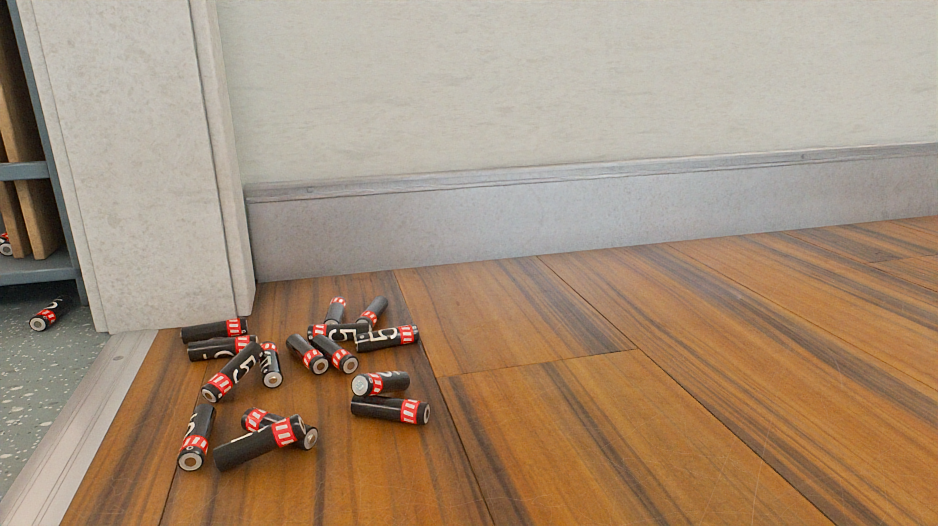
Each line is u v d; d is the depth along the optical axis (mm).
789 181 732
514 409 392
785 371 432
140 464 345
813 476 328
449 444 358
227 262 508
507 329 502
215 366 450
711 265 639
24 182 539
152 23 439
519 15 600
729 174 708
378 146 606
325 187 599
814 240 714
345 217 610
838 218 769
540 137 646
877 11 700
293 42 557
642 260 656
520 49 611
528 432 368
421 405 373
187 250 495
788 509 305
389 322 518
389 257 636
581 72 635
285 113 575
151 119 458
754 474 330
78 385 427
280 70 562
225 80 514
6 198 548
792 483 323
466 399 403
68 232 533
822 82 712
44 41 426
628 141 673
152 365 453
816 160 731
